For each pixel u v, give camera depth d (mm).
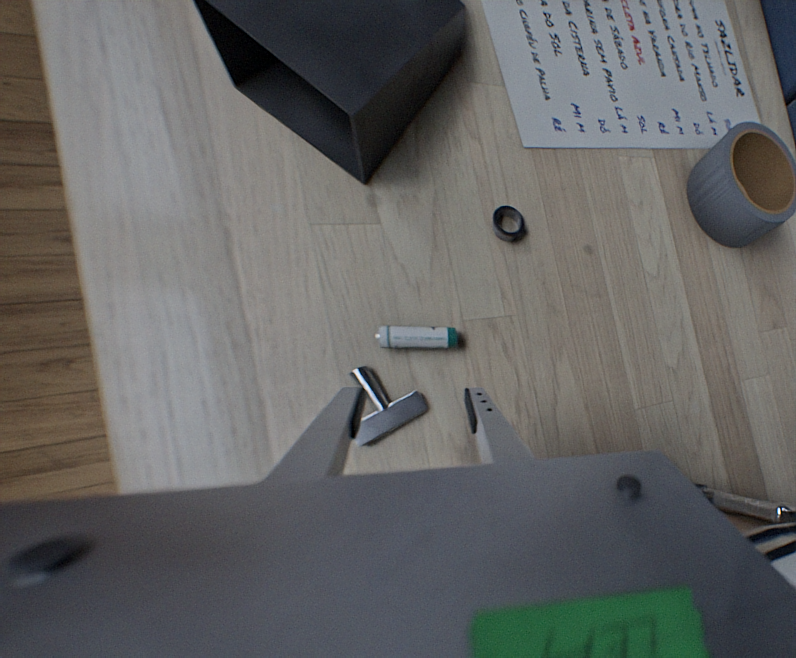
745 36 414
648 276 327
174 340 203
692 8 387
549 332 286
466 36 288
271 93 232
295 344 224
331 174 241
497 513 72
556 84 313
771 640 57
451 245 265
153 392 197
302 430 220
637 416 307
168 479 196
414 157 263
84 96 201
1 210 816
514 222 285
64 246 845
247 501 65
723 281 360
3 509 56
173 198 210
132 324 197
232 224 219
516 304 279
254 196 224
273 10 192
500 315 273
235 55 214
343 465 122
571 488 83
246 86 227
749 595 65
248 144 226
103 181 199
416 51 226
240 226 220
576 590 60
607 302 308
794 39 409
